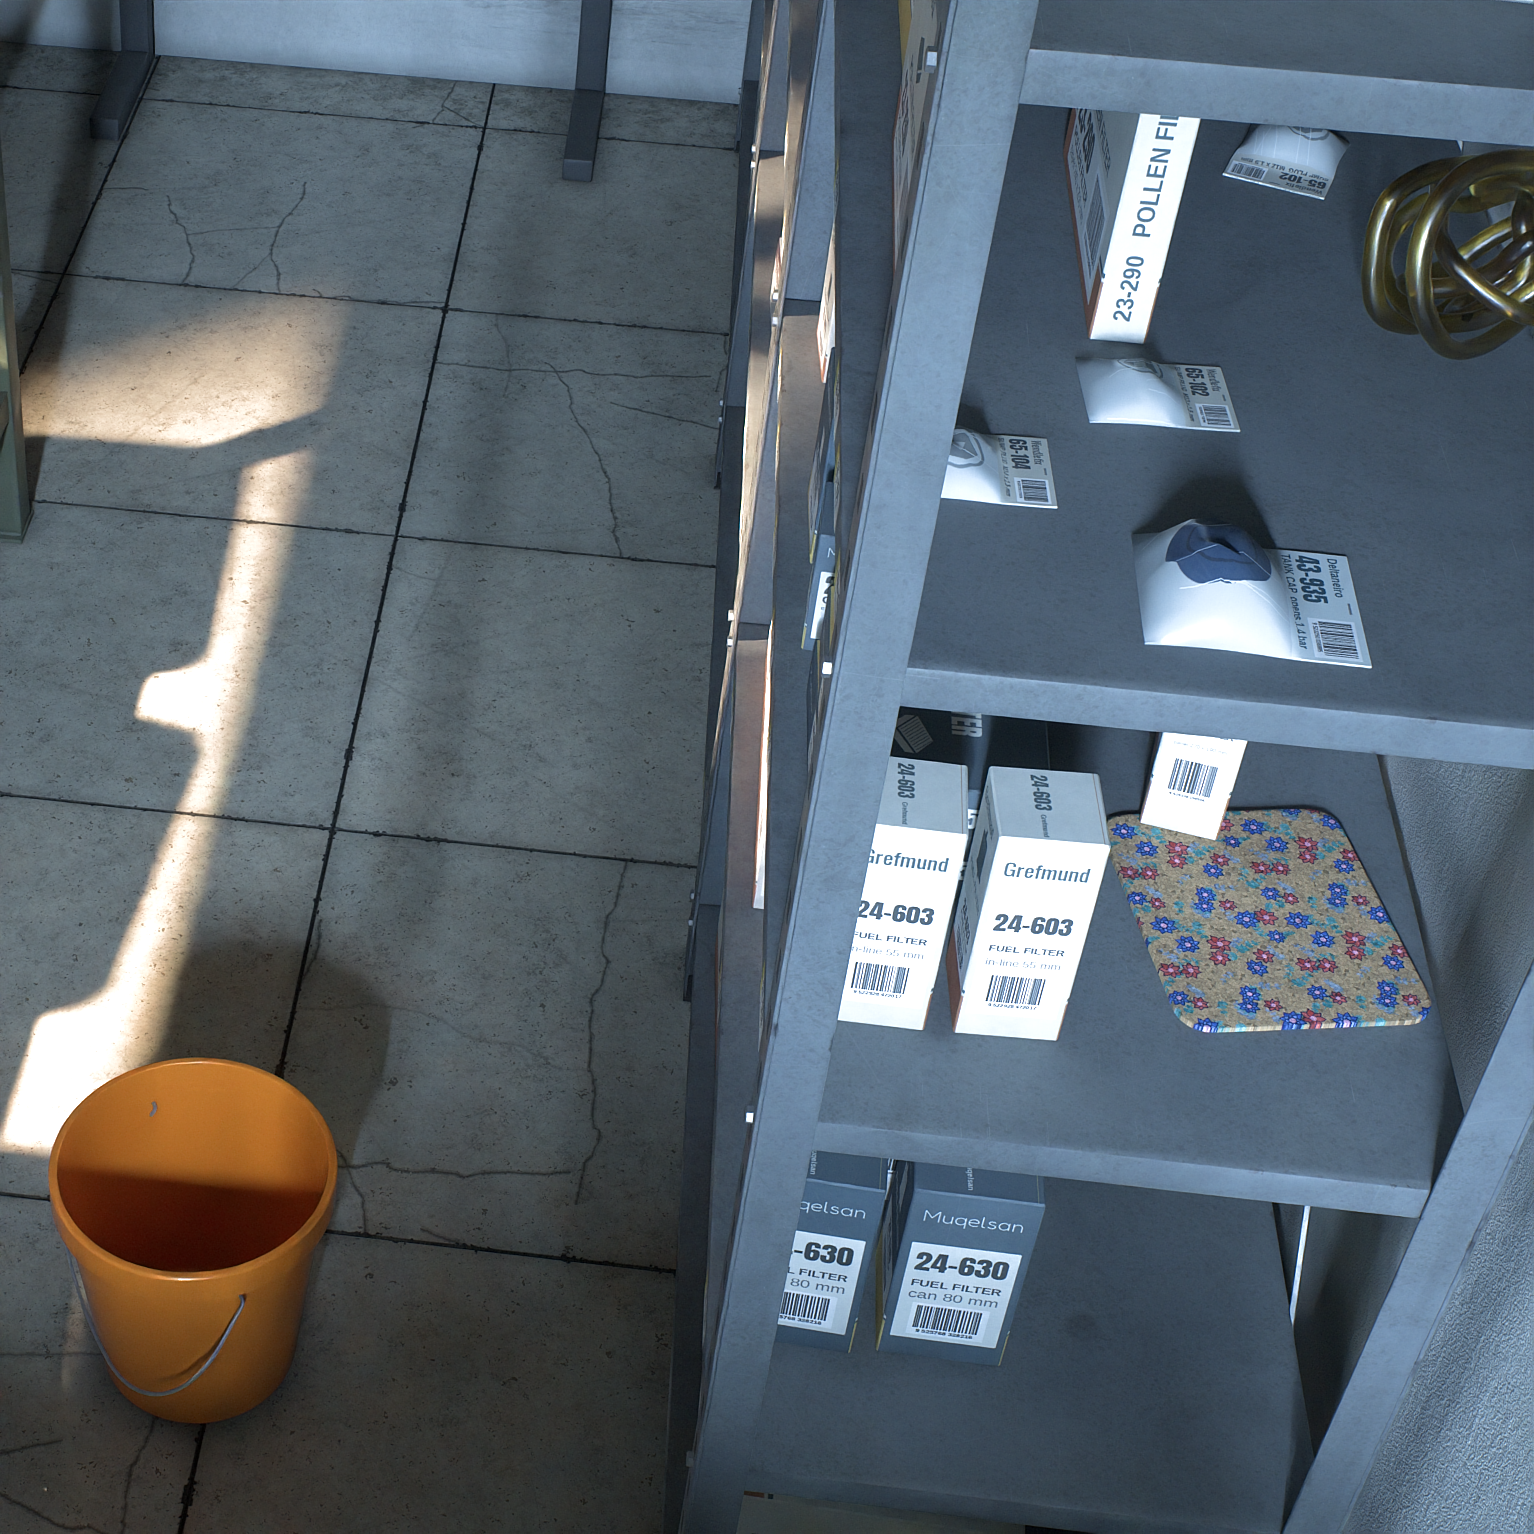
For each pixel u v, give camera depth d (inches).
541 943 118.35
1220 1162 63.82
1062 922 64.01
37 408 150.09
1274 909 70.48
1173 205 62.69
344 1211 106.26
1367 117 46.05
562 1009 115.26
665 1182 107.96
